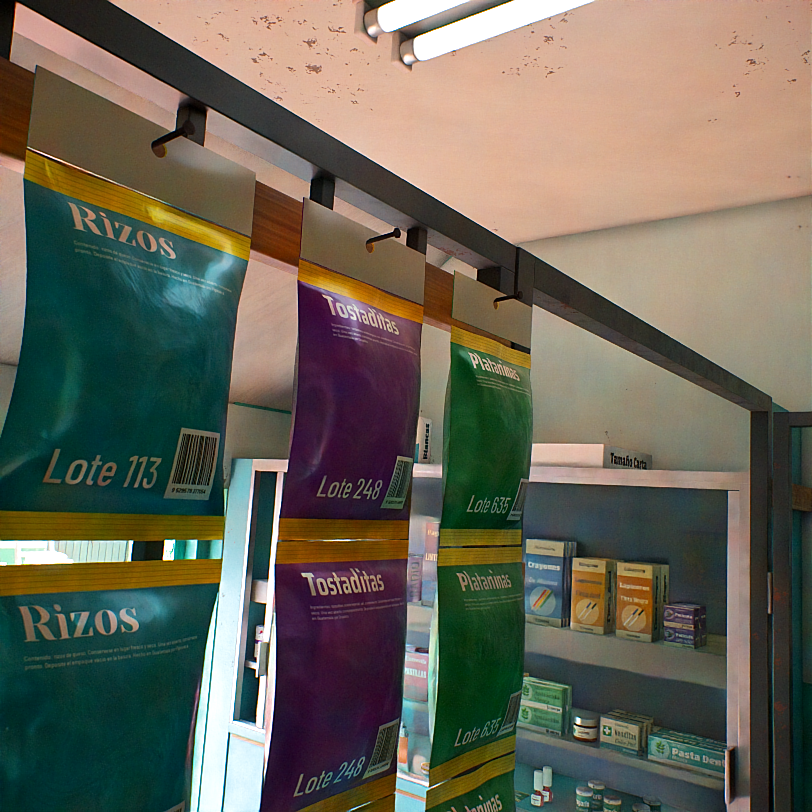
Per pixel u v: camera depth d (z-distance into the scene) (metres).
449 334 2.317
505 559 0.596
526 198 1.896
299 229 0.466
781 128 1.492
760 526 1.423
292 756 0.403
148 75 0.407
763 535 1.418
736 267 1.856
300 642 0.410
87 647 0.312
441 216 0.615
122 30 0.394
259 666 2.124
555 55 1.296
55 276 0.309
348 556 0.454
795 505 1.561
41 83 0.316
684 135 1.540
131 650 0.325
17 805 0.286
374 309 0.473
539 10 1.052
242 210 0.398
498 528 0.588
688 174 1.712
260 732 2.110
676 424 1.889
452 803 0.529
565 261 2.122
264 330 2.184
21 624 0.298
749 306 1.827
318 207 0.443
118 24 0.392
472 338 0.569
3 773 0.287
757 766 1.375
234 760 2.160
